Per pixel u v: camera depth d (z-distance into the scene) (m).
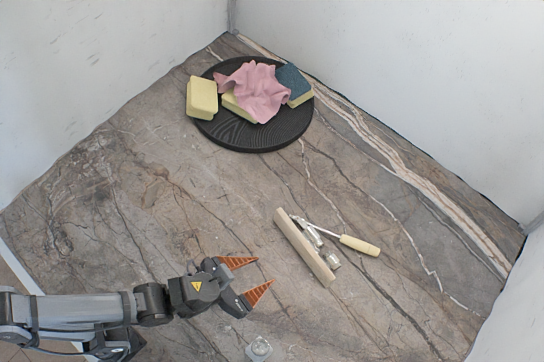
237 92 1.287
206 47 1.496
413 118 1.278
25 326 0.695
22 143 1.063
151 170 1.236
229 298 0.882
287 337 1.036
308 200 1.225
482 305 1.101
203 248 1.134
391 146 1.339
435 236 1.197
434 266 1.151
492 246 1.192
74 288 1.049
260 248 1.145
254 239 1.157
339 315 1.071
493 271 1.153
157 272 1.092
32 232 1.112
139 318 0.763
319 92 1.425
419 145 1.335
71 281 1.057
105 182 1.206
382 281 1.122
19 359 1.674
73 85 1.103
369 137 1.349
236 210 1.194
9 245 1.086
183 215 1.175
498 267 1.160
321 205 1.220
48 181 1.194
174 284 0.768
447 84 1.103
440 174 1.302
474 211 1.247
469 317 1.083
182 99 1.371
